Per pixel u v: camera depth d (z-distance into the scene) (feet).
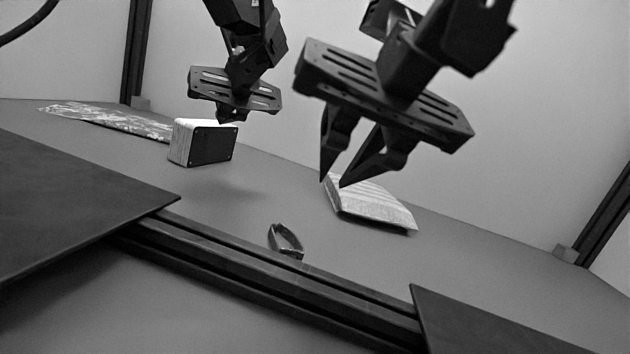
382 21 0.761
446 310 0.932
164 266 0.916
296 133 2.786
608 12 2.157
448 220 2.602
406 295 1.214
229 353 0.714
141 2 2.598
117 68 2.731
